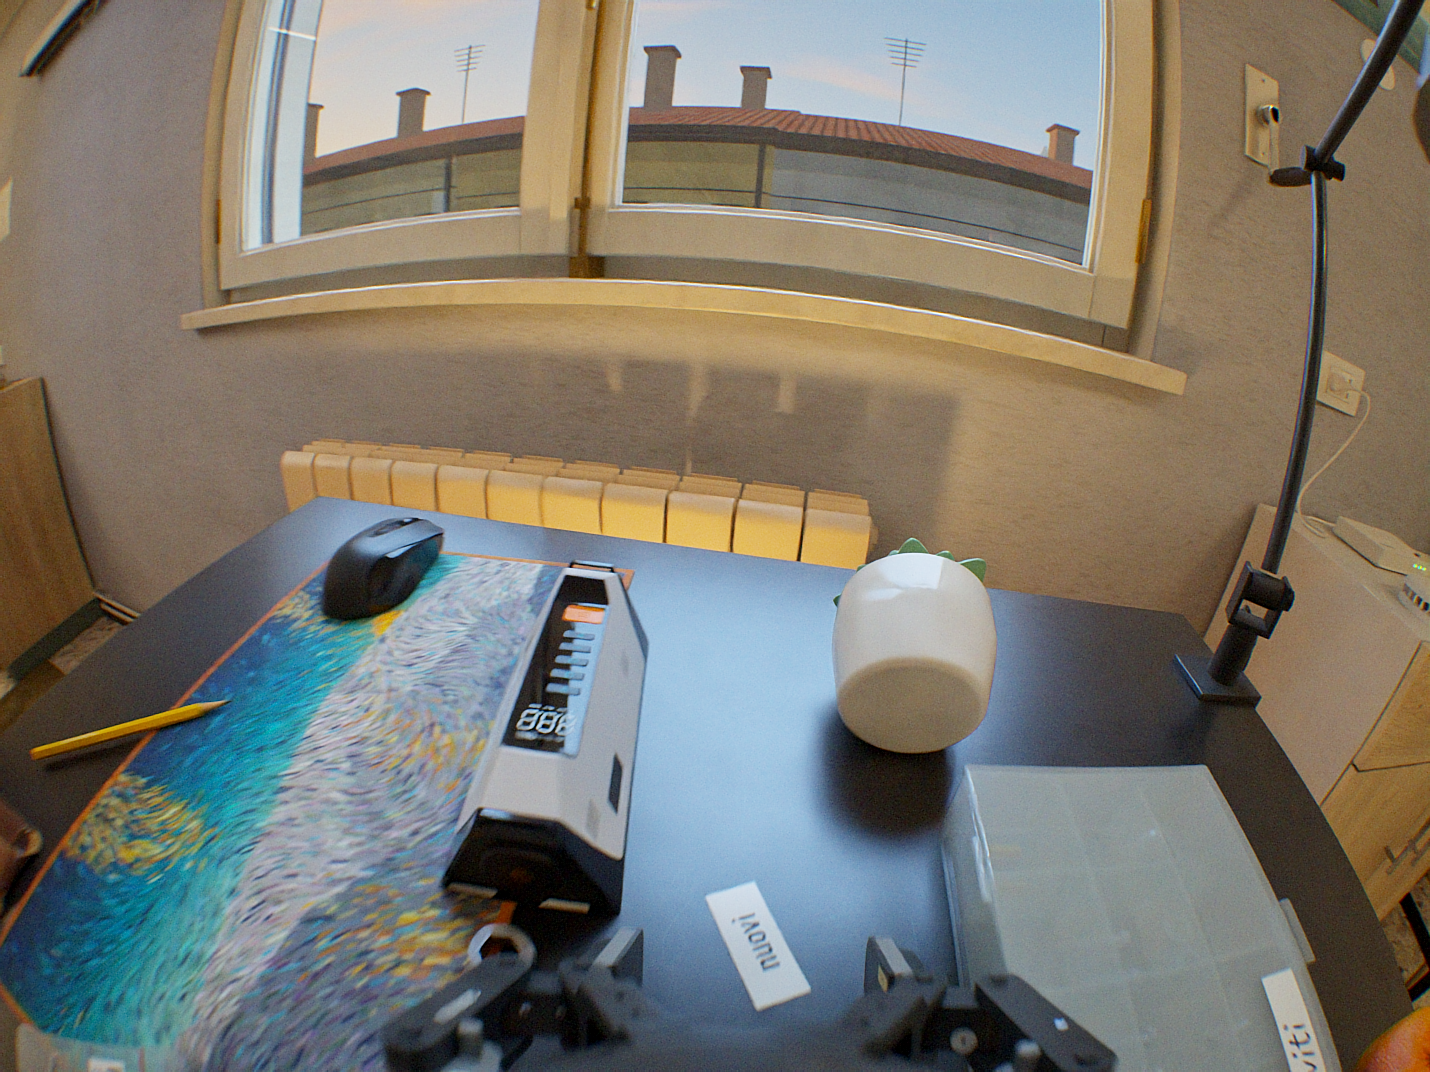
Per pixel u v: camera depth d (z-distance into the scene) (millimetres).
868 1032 88
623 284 673
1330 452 621
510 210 710
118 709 213
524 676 234
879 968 139
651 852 218
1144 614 415
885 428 742
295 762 220
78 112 550
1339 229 473
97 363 873
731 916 194
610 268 768
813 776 262
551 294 688
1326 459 628
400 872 186
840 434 755
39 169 613
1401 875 485
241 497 958
